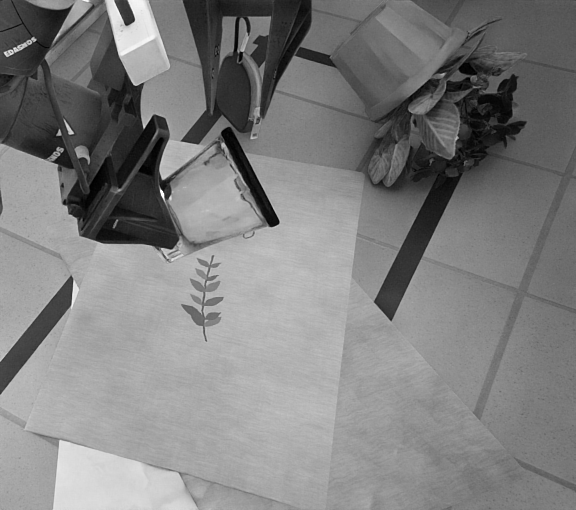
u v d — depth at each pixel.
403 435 0.693
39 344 0.764
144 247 0.839
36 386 0.733
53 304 0.796
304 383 0.725
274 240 0.840
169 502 0.656
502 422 0.701
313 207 0.872
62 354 0.753
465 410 0.707
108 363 0.744
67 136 0.468
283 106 0.990
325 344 0.752
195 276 0.811
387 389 0.722
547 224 0.848
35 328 0.777
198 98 1.005
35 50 0.459
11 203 0.892
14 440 0.698
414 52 0.805
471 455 0.680
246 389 0.722
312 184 0.896
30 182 0.914
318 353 0.746
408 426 0.698
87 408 0.714
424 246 0.834
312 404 0.711
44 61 0.479
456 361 0.742
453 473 0.670
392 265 0.818
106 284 0.806
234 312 0.779
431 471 0.672
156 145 0.500
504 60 0.870
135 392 0.722
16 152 0.948
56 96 0.504
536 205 0.866
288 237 0.843
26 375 0.741
